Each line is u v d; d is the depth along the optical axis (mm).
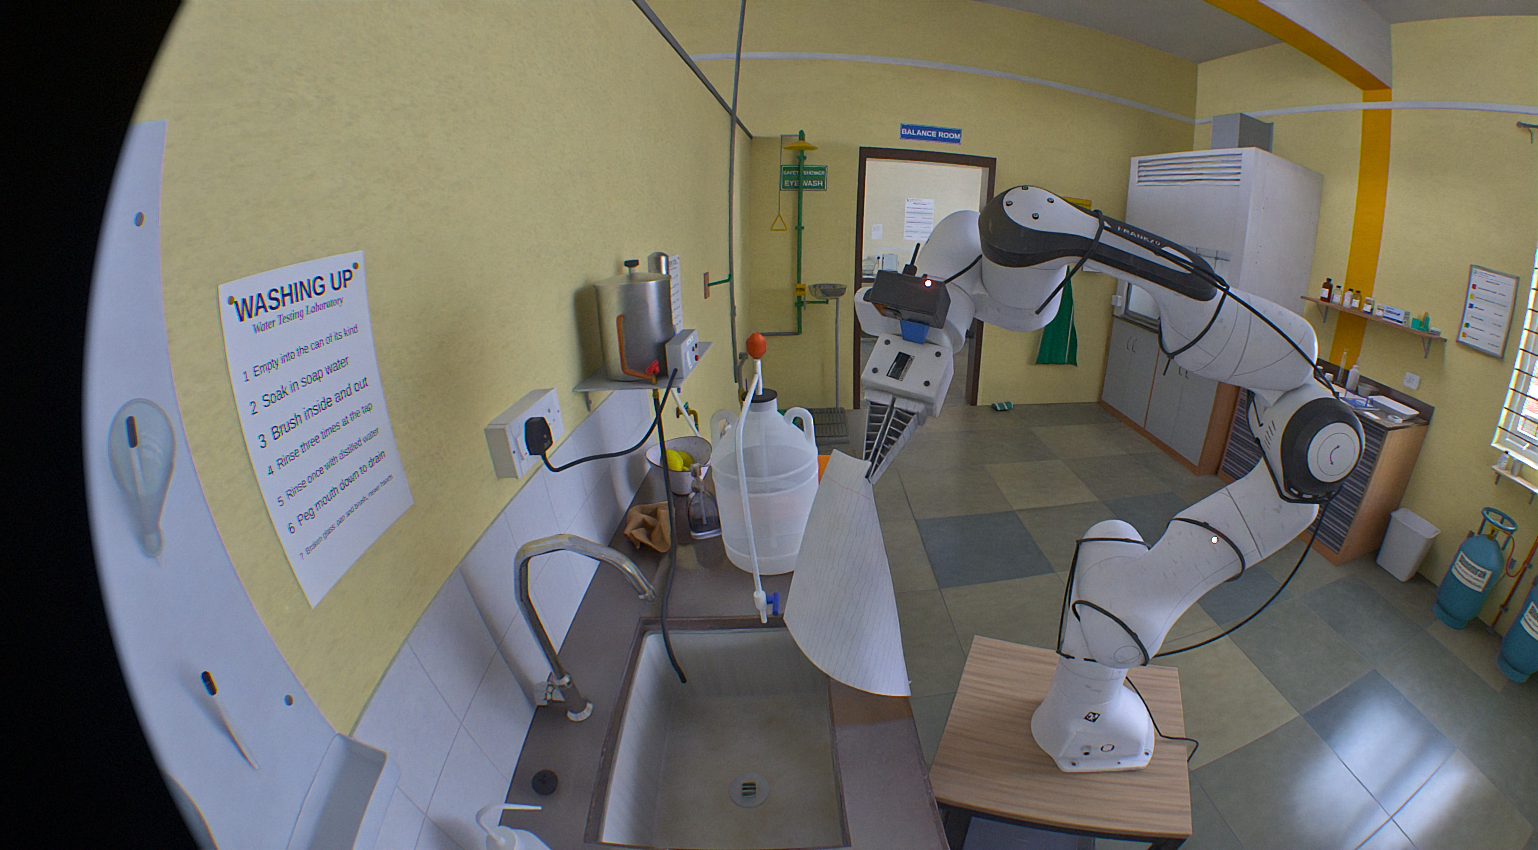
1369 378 2719
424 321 418
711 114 1998
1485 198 1706
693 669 890
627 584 899
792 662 941
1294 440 472
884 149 3628
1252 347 491
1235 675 1757
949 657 1884
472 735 391
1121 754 703
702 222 2053
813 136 3461
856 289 3977
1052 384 4751
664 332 976
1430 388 2261
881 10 3199
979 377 4533
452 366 485
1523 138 1344
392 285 349
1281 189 2834
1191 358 527
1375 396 2510
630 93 1030
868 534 475
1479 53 1420
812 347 4057
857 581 464
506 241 602
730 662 905
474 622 469
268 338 163
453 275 472
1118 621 543
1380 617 1969
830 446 3621
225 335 107
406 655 316
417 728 293
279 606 150
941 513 2897
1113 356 4578
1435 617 1884
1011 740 752
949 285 541
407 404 389
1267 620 2057
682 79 1464
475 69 414
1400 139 2191
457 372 497
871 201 6727
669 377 974
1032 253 472
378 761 181
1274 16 1872
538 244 709
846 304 4004
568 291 851
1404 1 1628
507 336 631
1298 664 1767
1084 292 4495
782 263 3755
